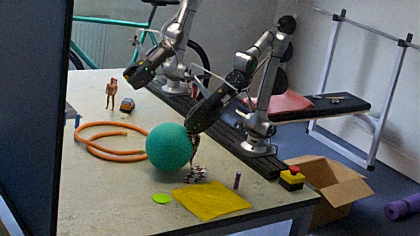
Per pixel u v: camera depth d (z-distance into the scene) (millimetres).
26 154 1675
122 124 2495
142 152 2280
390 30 4351
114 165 2175
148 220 1873
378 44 4451
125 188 2035
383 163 4476
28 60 1592
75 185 1996
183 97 2838
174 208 1967
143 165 2214
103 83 2950
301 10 5067
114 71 3145
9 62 1737
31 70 1578
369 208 3769
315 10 4936
